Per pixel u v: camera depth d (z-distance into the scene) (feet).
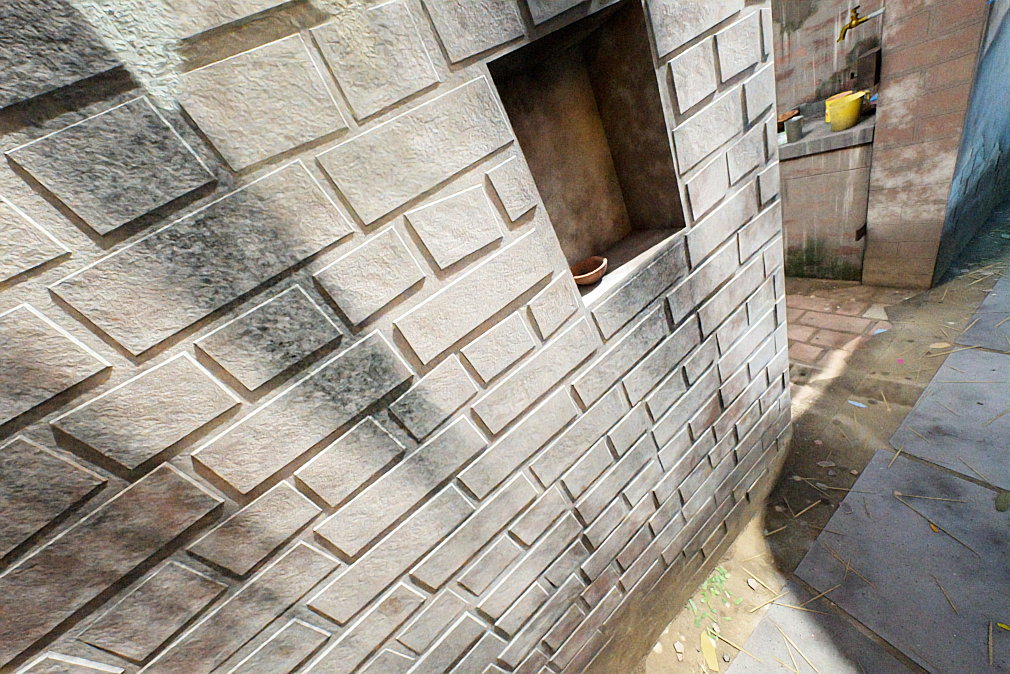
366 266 1.146
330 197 1.053
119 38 0.767
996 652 2.323
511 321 1.489
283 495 1.206
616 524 2.318
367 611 1.514
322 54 0.957
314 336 1.115
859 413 3.932
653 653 3.113
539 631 2.198
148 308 0.912
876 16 5.314
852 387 4.202
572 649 2.462
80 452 0.923
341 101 1.006
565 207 1.963
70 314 0.849
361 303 1.169
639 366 2.011
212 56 0.855
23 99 0.726
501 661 2.096
